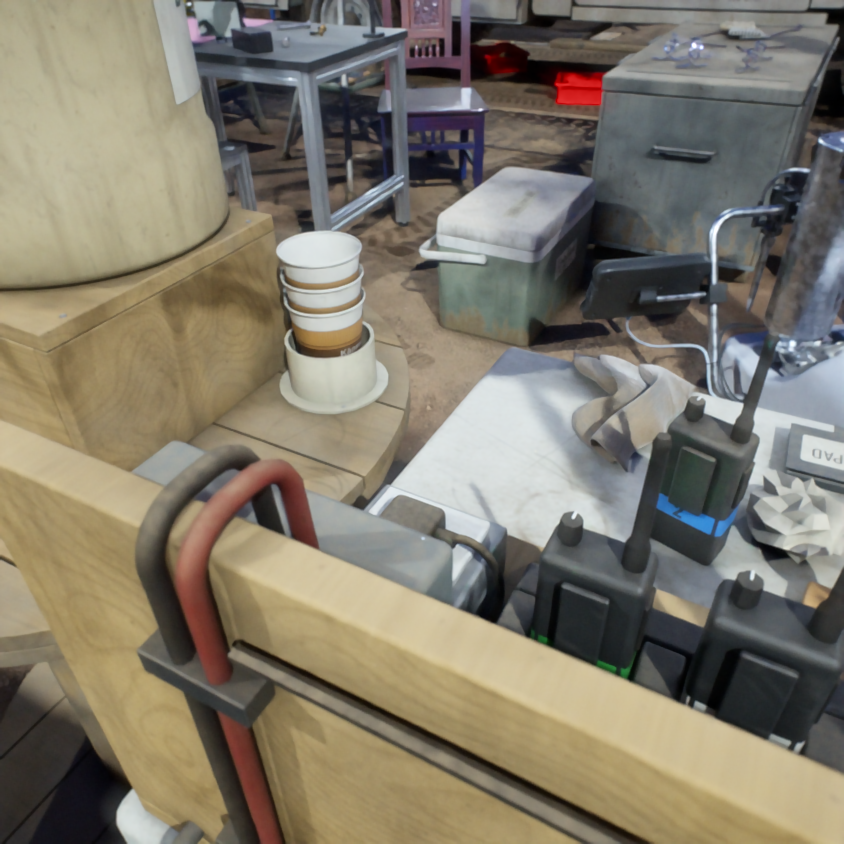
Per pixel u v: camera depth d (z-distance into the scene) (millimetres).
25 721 1226
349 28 2725
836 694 397
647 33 6922
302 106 2307
